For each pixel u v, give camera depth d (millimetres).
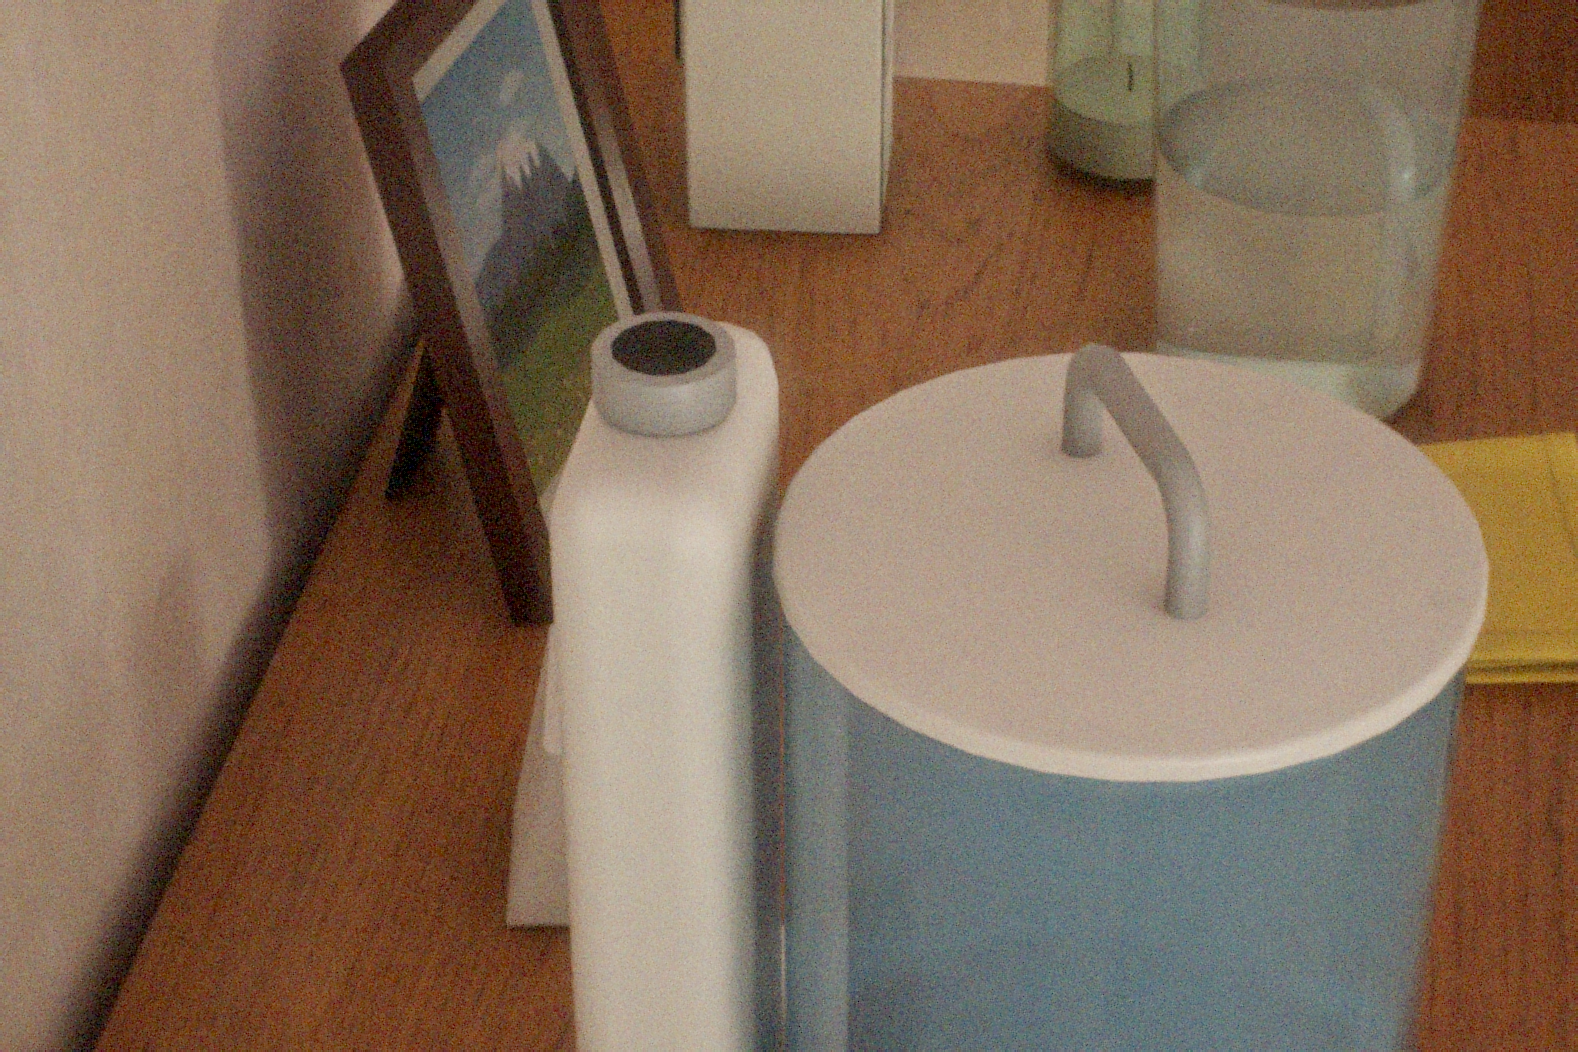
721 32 1310
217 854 1047
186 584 1084
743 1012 774
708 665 709
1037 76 2660
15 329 914
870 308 1308
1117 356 716
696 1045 765
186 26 1036
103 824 1021
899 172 1395
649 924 746
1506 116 2629
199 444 1086
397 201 1067
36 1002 973
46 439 946
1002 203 1374
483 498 1120
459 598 1155
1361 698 674
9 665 931
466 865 1042
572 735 724
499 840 1052
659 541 691
